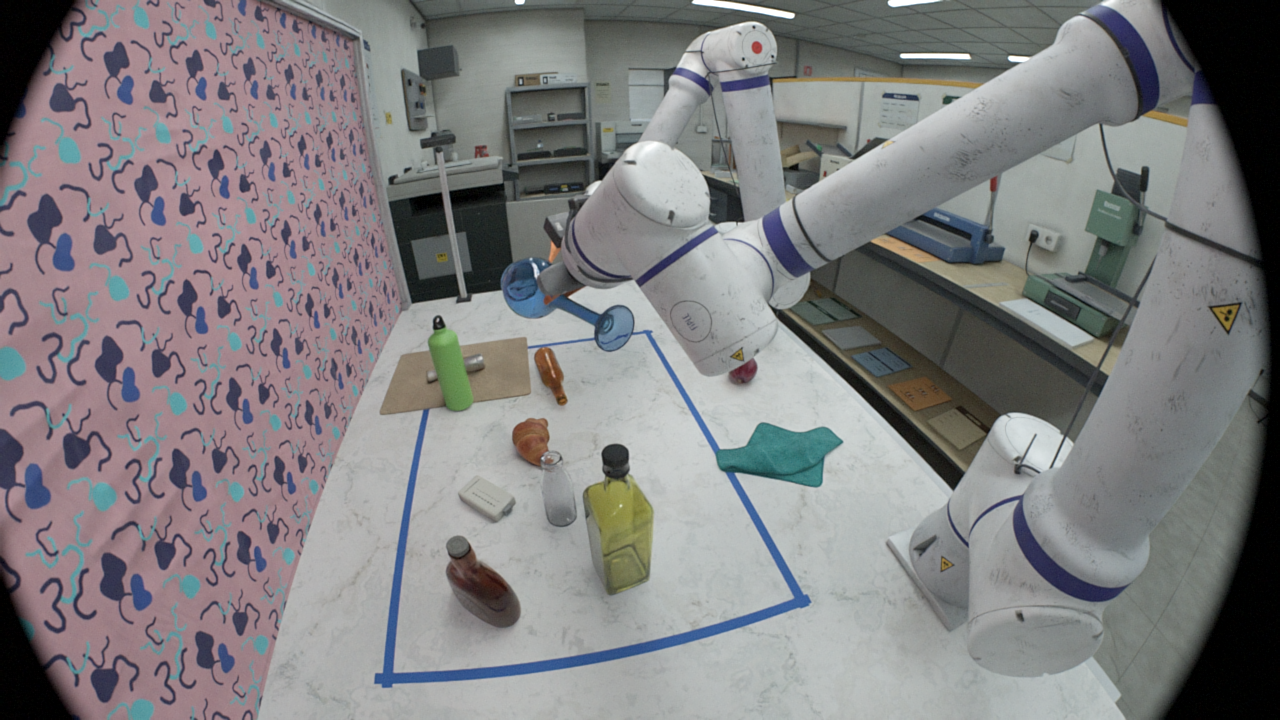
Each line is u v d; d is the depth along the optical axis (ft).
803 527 2.330
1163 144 2.362
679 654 1.751
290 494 2.182
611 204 1.257
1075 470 0.866
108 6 0.711
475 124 13.793
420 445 3.029
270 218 2.246
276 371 2.252
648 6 12.362
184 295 1.460
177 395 1.371
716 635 1.821
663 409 3.346
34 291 0.661
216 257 1.708
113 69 0.847
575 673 1.684
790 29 14.445
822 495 2.522
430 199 8.033
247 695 1.271
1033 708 1.146
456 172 6.694
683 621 1.900
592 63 15.304
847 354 7.025
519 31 12.364
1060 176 3.870
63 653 0.524
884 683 1.479
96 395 0.920
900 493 2.455
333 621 1.797
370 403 3.476
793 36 15.748
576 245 1.499
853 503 2.438
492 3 10.757
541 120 13.519
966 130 0.944
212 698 1.065
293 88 2.396
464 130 13.802
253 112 1.942
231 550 1.530
